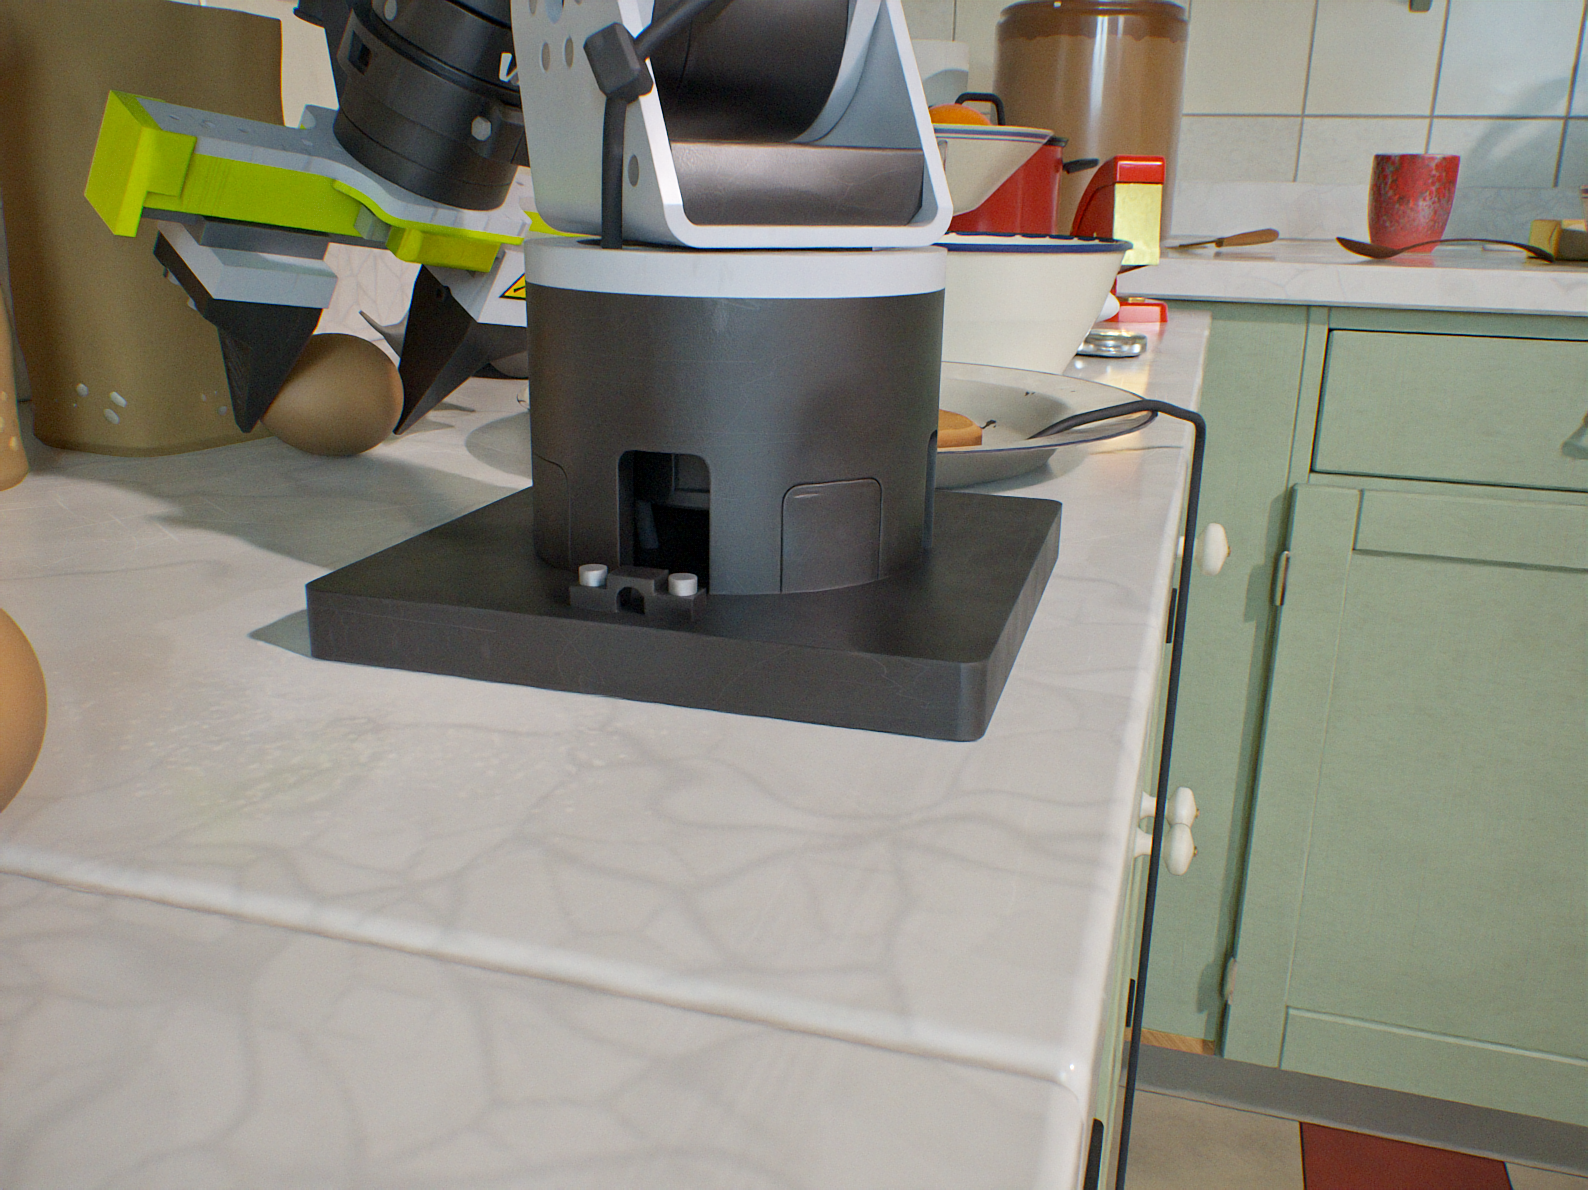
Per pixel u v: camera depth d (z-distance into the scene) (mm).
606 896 193
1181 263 1191
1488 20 1636
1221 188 1745
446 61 393
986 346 671
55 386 481
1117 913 200
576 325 278
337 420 464
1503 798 1248
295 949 178
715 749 244
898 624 265
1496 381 1166
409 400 497
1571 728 1214
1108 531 405
